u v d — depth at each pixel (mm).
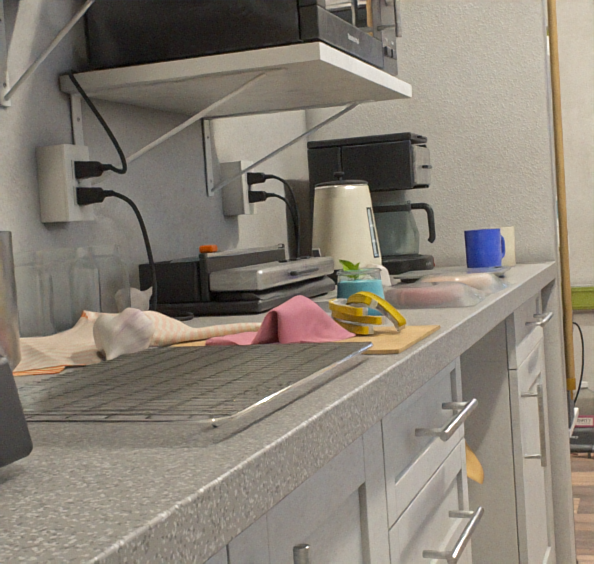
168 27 1557
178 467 595
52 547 457
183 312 1600
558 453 2541
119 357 1001
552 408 2538
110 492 548
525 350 2183
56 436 714
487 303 1503
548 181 2506
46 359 1096
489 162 2551
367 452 988
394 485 1079
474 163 2563
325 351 941
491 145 2546
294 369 845
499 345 2053
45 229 1524
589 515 3421
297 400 792
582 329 4510
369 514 984
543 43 2506
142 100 1743
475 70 2547
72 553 447
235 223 2217
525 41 2502
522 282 1882
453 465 1385
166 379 830
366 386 852
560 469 2542
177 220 1947
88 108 1658
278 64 1455
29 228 1485
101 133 1693
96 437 701
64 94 1591
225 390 757
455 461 1399
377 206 2452
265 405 780
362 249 2178
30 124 1500
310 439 710
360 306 1201
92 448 665
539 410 2065
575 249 4497
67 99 1599
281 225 2490
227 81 1586
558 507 2549
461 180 2577
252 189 2187
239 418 734
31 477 595
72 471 604
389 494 1058
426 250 2619
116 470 598
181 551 515
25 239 1474
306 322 1089
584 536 3209
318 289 1847
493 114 2540
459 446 1432
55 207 1504
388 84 1802
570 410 2671
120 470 598
